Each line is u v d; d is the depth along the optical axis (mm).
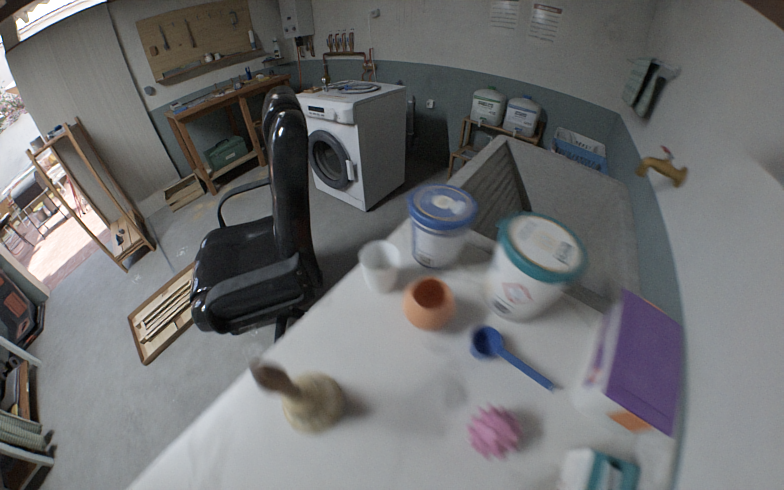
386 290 391
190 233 1806
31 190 1555
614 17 829
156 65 1441
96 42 892
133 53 1223
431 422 266
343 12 1837
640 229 533
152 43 1299
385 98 1430
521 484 206
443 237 351
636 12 725
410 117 2211
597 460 176
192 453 219
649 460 168
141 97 1491
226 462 220
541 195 970
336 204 1988
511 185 971
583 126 1390
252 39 1973
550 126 1548
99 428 735
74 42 739
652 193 517
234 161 2276
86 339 1079
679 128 417
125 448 714
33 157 641
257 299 792
